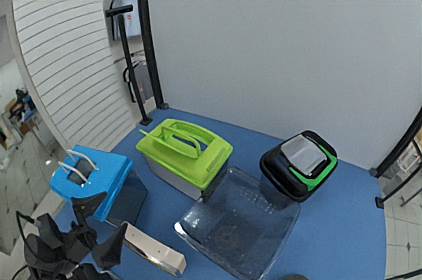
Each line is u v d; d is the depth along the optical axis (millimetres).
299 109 624
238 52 572
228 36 538
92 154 402
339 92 483
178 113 927
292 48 468
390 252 715
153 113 933
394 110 366
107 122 1447
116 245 208
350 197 516
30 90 657
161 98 927
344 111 518
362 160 601
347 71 413
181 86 817
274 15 410
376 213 432
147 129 824
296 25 401
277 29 443
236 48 563
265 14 420
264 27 458
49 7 366
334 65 428
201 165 430
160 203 532
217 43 577
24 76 545
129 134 796
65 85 857
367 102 433
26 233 645
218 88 735
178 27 578
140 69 1648
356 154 603
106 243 182
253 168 649
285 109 657
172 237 446
